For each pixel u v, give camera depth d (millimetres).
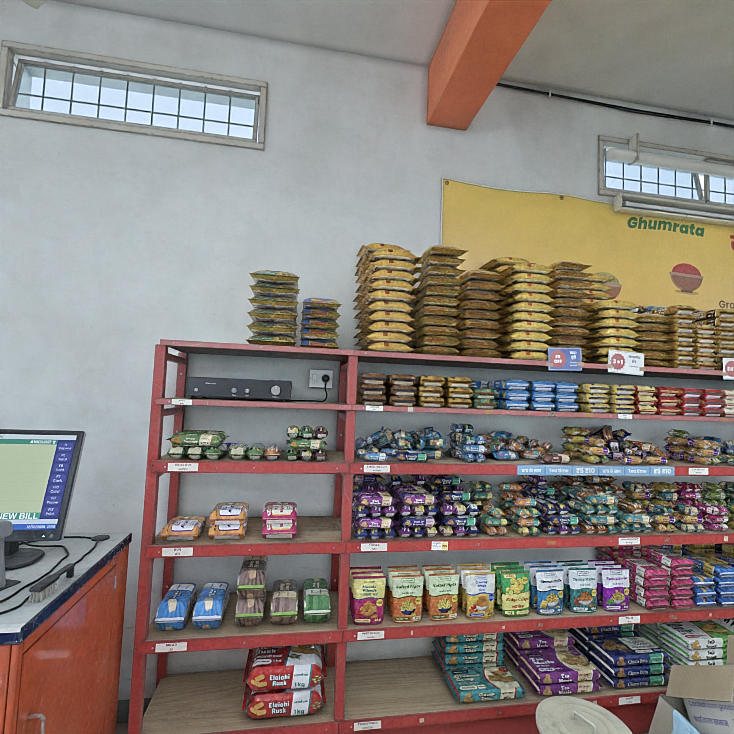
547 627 1893
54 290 1981
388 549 1791
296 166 2214
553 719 1557
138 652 1605
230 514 1737
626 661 1981
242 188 2159
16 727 1024
